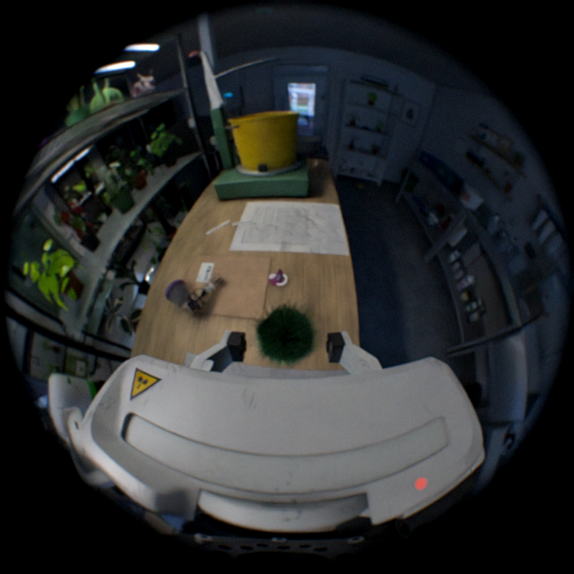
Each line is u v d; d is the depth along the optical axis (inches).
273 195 27.30
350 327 16.91
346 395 2.32
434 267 61.55
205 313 17.96
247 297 18.68
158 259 31.20
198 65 26.58
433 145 53.47
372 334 49.22
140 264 66.48
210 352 3.63
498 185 19.04
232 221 25.36
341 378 2.71
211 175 35.52
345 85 40.82
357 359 3.63
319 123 154.10
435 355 42.83
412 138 63.94
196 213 27.40
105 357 10.85
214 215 26.54
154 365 2.56
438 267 61.56
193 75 32.58
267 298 18.78
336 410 2.08
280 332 4.02
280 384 2.63
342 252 21.69
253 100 58.66
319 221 24.69
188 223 26.09
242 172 25.19
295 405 2.21
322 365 15.15
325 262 20.97
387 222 75.33
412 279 58.65
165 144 20.01
